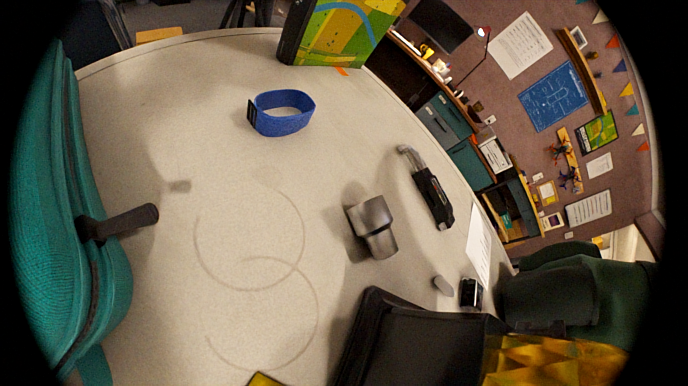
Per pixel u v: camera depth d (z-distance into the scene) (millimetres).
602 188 731
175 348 53
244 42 156
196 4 1122
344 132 171
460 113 1007
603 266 101
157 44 95
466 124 1027
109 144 61
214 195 92
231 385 58
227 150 105
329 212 128
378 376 71
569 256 181
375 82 276
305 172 130
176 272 68
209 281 75
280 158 124
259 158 115
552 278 143
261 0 583
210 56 124
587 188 872
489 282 234
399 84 1636
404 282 138
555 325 88
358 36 187
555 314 123
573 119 734
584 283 99
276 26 732
